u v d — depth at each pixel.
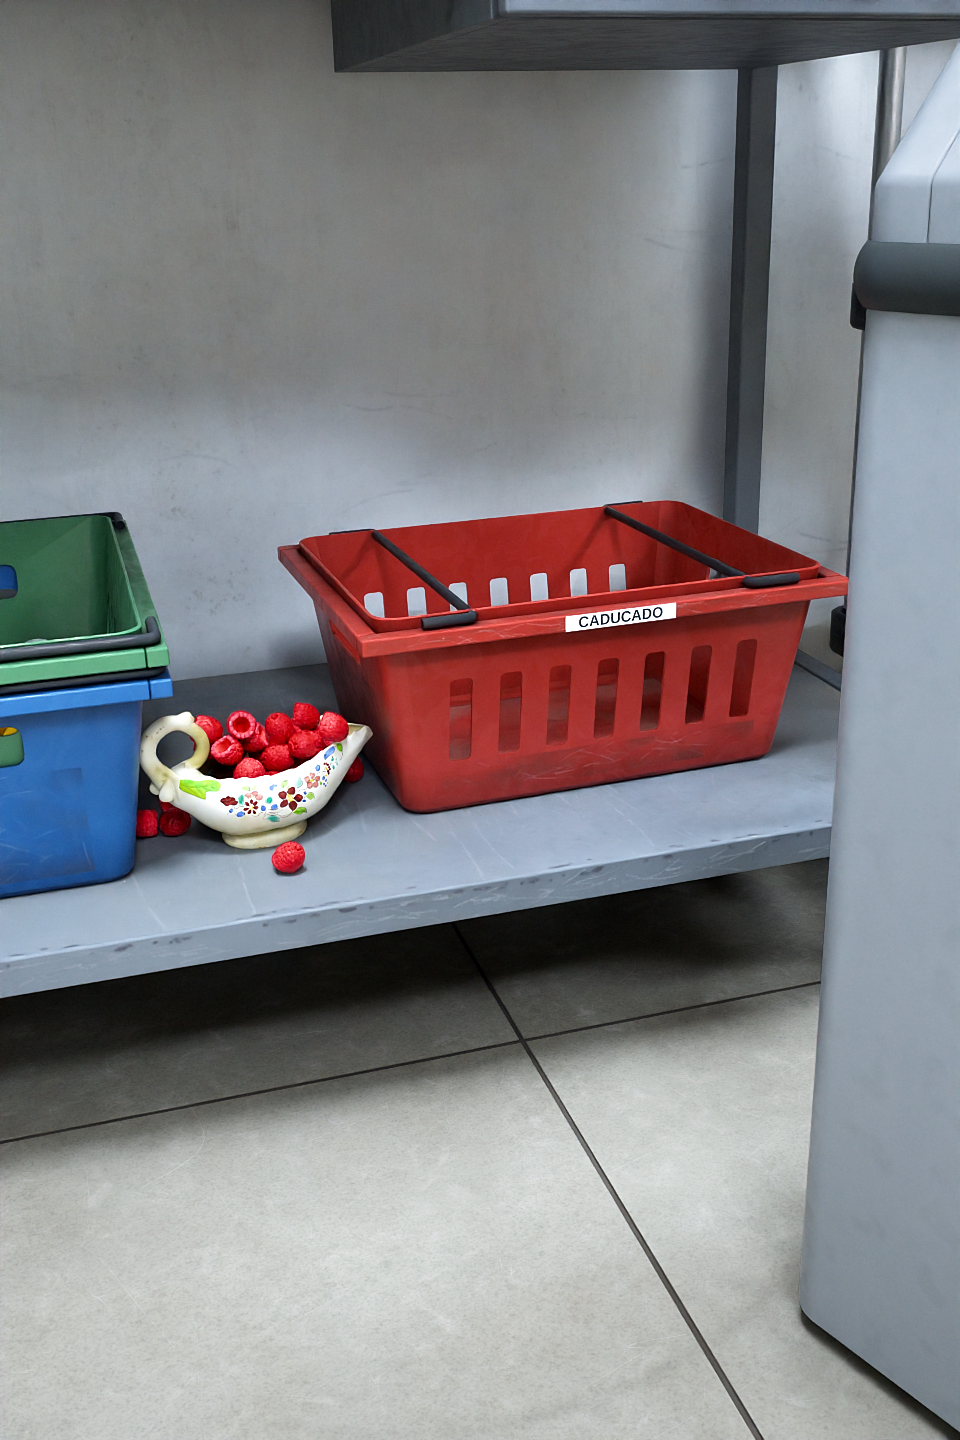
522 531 1.332
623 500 1.545
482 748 1.109
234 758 1.049
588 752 1.144
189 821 1.098
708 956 1.281
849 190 1.502
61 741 0.963
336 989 1.245
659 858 1.052
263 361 1.386
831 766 1.192
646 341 1.493
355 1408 0.821
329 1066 1.138
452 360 1.440
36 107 1.256
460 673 1.071
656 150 1.428
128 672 0.943
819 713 1.307
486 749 1.111
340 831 1.099
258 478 1.423
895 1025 0.744
